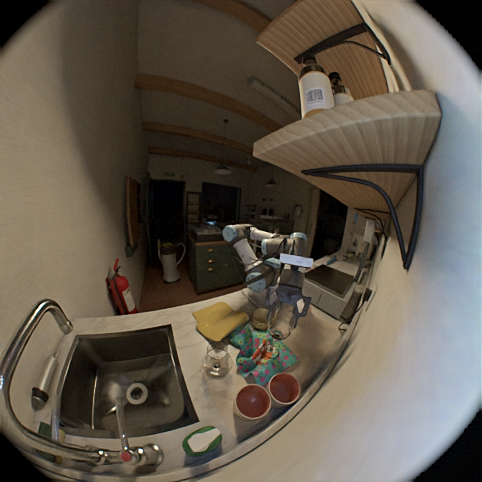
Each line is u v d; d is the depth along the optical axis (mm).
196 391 209
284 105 1073
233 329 405
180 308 525
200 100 1055
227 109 1234
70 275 334
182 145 2288
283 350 324
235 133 2013
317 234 4741
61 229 296
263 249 463
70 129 216
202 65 632
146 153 2270
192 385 224
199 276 1764
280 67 600
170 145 2429
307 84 118
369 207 409
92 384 162
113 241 910
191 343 362
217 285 1964
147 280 2082
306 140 118
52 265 233
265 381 224
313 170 200
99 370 233
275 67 612
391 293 119
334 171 175
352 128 71
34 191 136
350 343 232
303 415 95
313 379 226
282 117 1392
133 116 943
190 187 3474
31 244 140
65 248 320
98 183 598
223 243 1819
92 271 532
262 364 287
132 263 1483
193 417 141
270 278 518
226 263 1947
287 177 3009
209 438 62
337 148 113
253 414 156
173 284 2101
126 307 754
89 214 528
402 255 93
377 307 168
